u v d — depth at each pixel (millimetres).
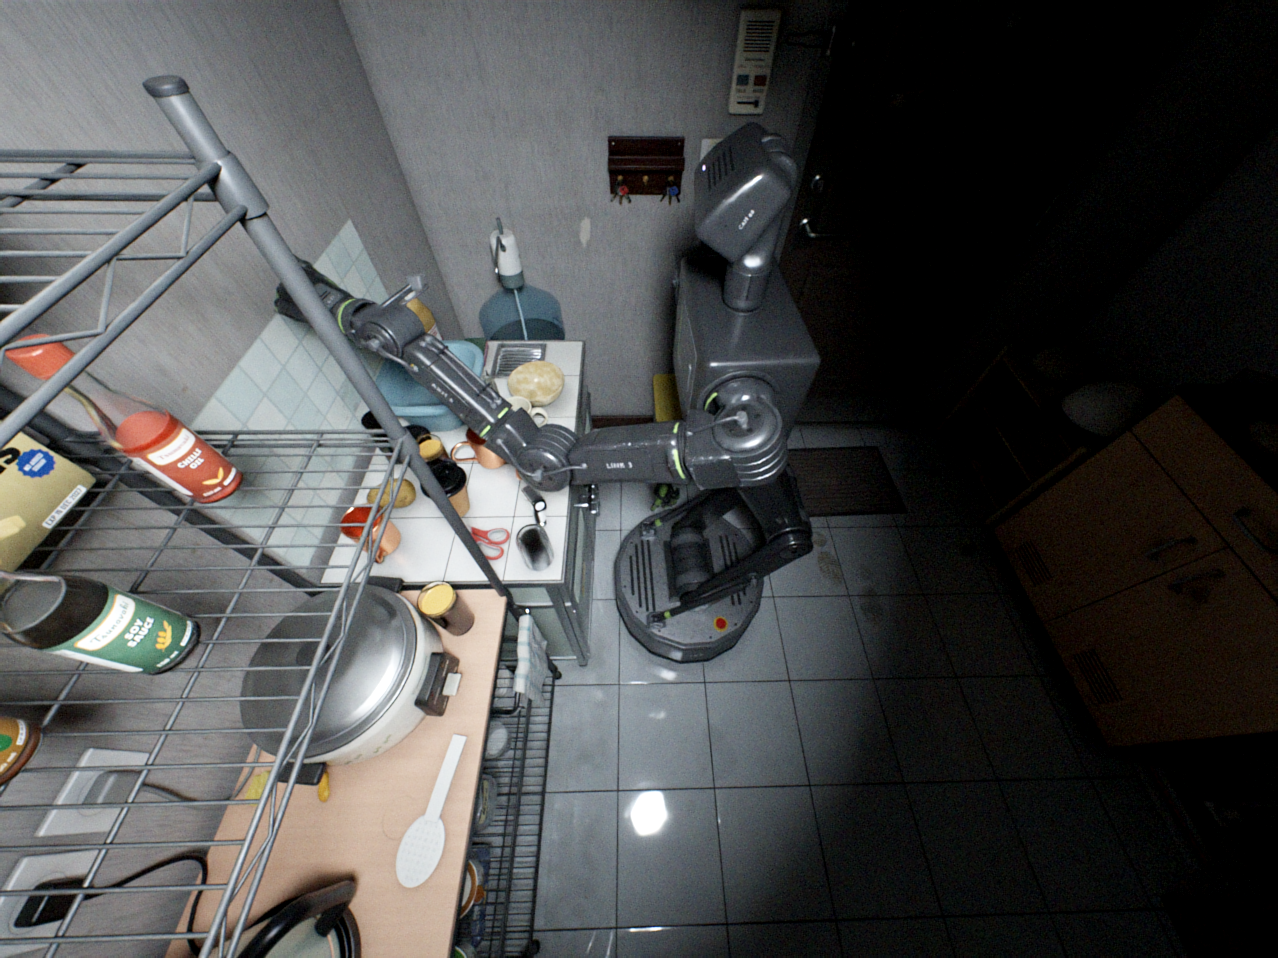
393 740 714
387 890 662
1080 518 1513
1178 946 1218
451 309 1680
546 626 1246
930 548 1904
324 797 715
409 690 690
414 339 660
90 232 235
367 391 452
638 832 1340
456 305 1694
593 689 1565
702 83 1178
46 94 519
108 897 574
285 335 873
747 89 1166
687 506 1515
